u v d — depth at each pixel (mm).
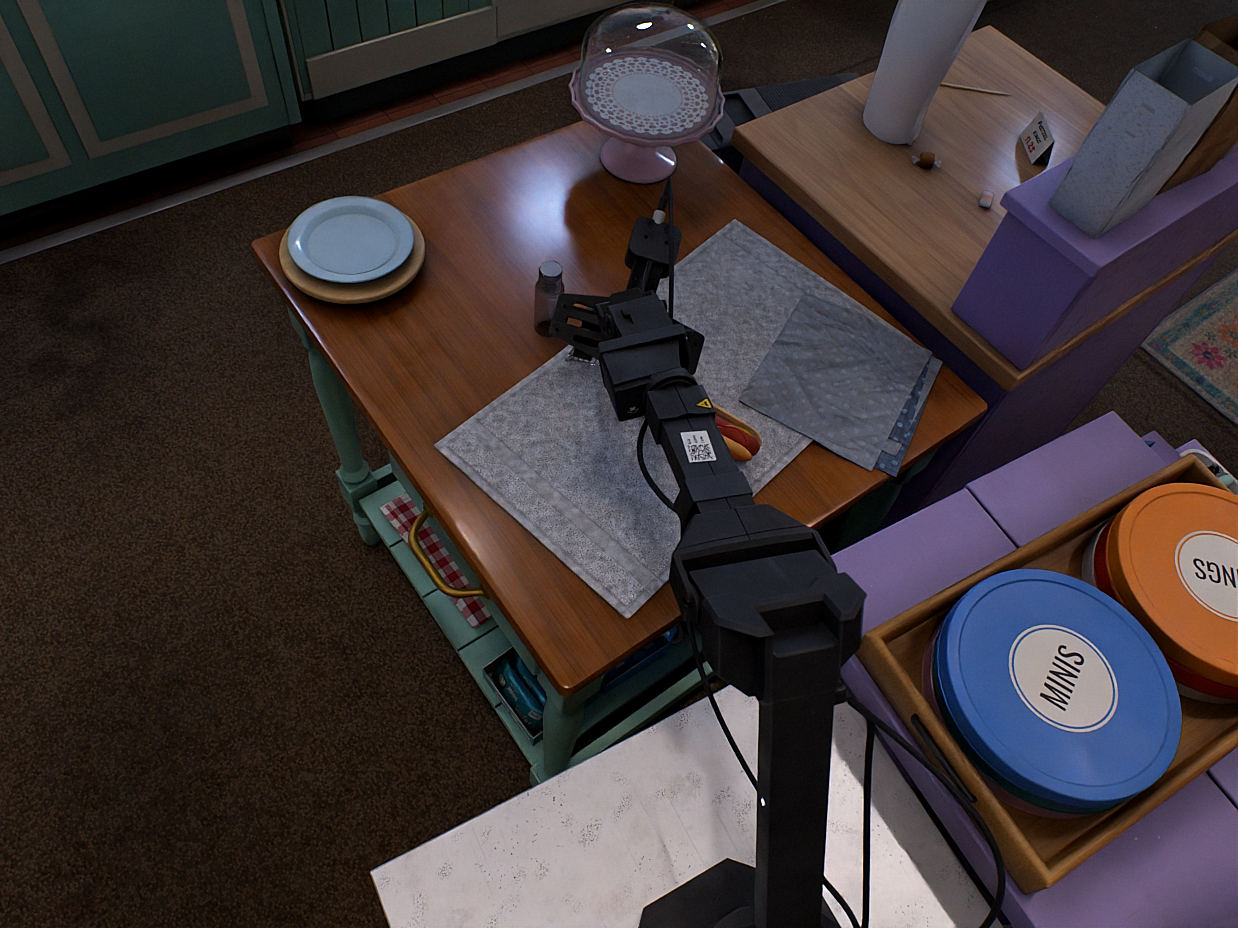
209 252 2121
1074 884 793
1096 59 3034
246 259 2122
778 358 1116
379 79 2381
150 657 1591
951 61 1214
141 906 1383
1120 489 1038
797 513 1006
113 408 1860
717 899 791
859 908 808
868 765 589
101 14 1806
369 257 1100
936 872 833
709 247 1218
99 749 1499
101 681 1559
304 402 1921
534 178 1261
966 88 1429
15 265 2035
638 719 1423
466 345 1084
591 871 800
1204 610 878
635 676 1459
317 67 2249
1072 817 814
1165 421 2171
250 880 1419
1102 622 858
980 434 1258
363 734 1560
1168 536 921
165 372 1923
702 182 1297
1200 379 2253
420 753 1553
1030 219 993
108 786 1469
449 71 2546
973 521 992
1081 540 983
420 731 1574
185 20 1912
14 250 2056
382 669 1626
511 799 825
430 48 2408
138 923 1370
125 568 1675
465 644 1457
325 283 1076
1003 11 3137
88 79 1879
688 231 1237
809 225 1293
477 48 2500
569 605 915
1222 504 952
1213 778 862
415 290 1123
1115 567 903
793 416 1073
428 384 1046
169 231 2143
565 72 2657
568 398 1053
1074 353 1250
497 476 984
